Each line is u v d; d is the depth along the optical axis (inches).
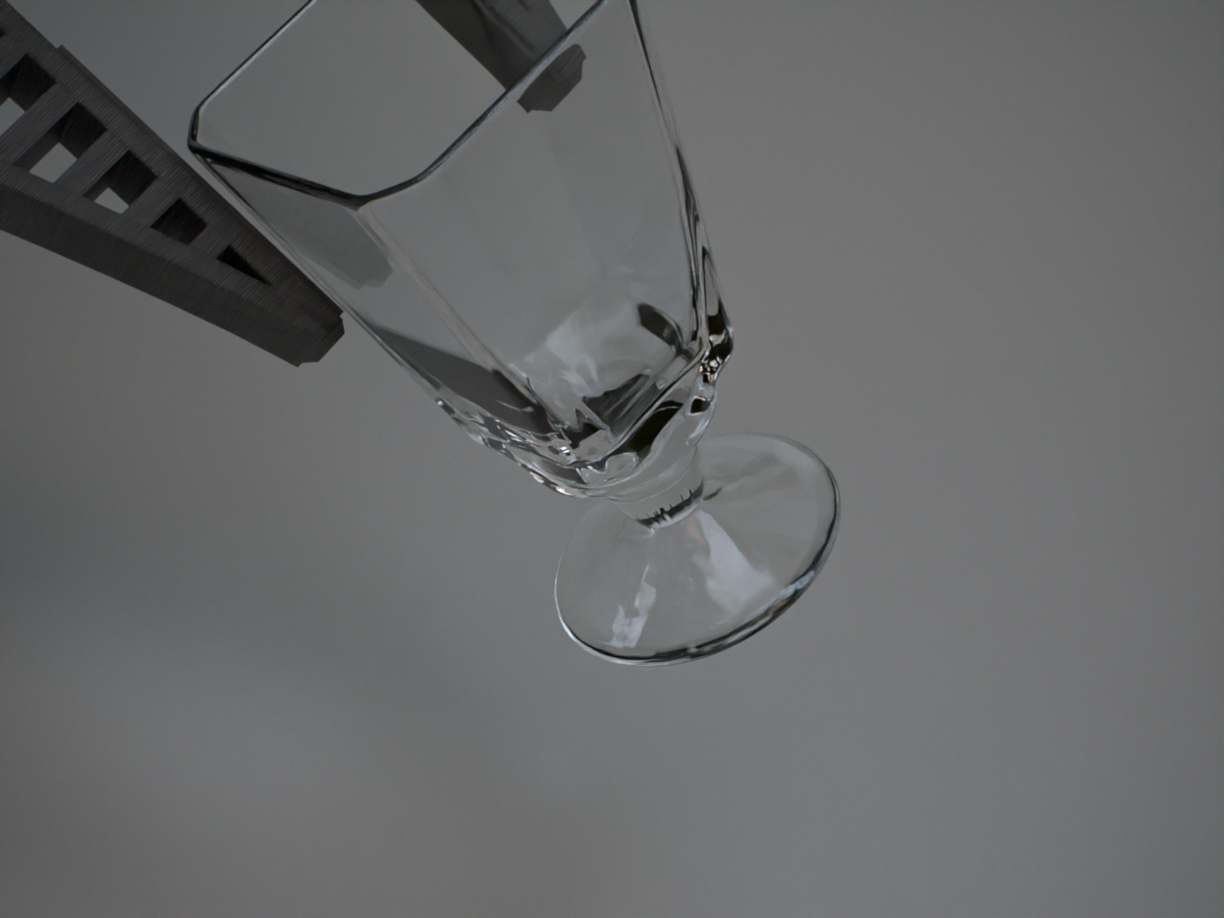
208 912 17.81
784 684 18.79
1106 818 18.51
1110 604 19.23
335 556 18.99
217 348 19.66
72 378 19.47
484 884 18.01
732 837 18.27
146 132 13.92
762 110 20.89
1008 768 18.63
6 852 17.89
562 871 18.09
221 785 18.20
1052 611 19.17
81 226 13.75
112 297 19.79
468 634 18.80
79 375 19.49
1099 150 20.93
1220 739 18.82
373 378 19.63
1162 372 20.09
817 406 19.77
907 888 18.20
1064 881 18.29
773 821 18.34
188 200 13.89
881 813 18.42
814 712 18.71
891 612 19.09
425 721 18.50
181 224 14.11
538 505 19.27
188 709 18.42
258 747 18.33
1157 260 20.52
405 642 18.74
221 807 18.13
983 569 19.28
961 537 19.38
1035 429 19.81
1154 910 18.24
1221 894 18.32
